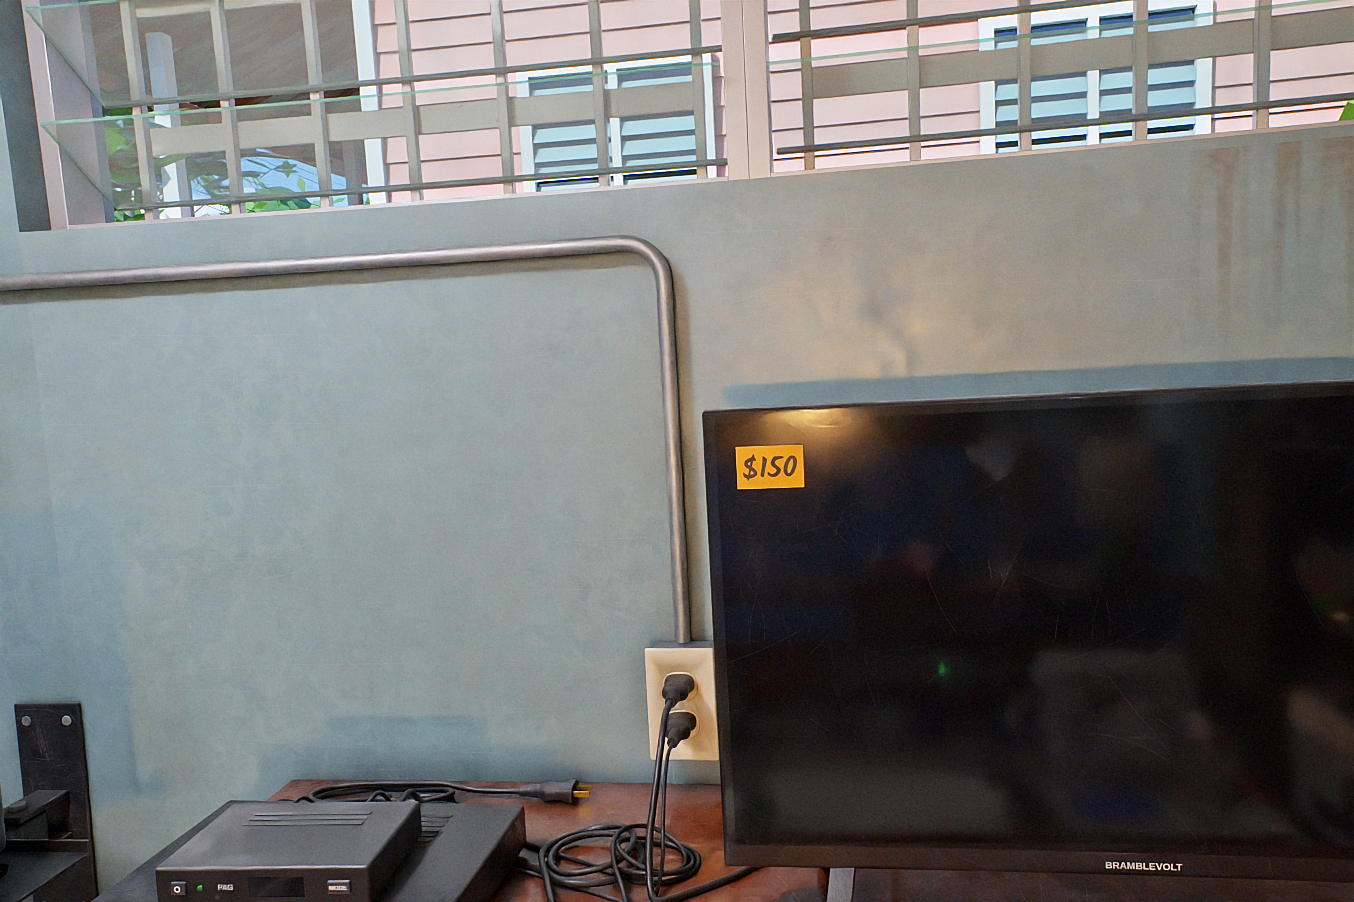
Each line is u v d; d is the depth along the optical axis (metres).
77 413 1.133
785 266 0.994
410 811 0.855
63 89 1.165
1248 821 0.737
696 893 0.842
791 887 0.849
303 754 1.132
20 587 1.166
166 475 1.124
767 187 0.989
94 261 1.111
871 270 0.982
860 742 0.766
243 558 1.120
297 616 1.117
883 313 0.984
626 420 1.036
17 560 1.163
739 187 0.994
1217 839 0.741
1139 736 0.741
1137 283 0.945
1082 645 0.739
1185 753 0.738
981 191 0.959
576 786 1.040
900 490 0.743
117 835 1.179
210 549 1.125
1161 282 0.942
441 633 1.092
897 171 0.969
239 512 1.115
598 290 1.026
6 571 1.167
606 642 1.063
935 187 0.965
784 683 0.769
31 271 1.124
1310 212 0.917
